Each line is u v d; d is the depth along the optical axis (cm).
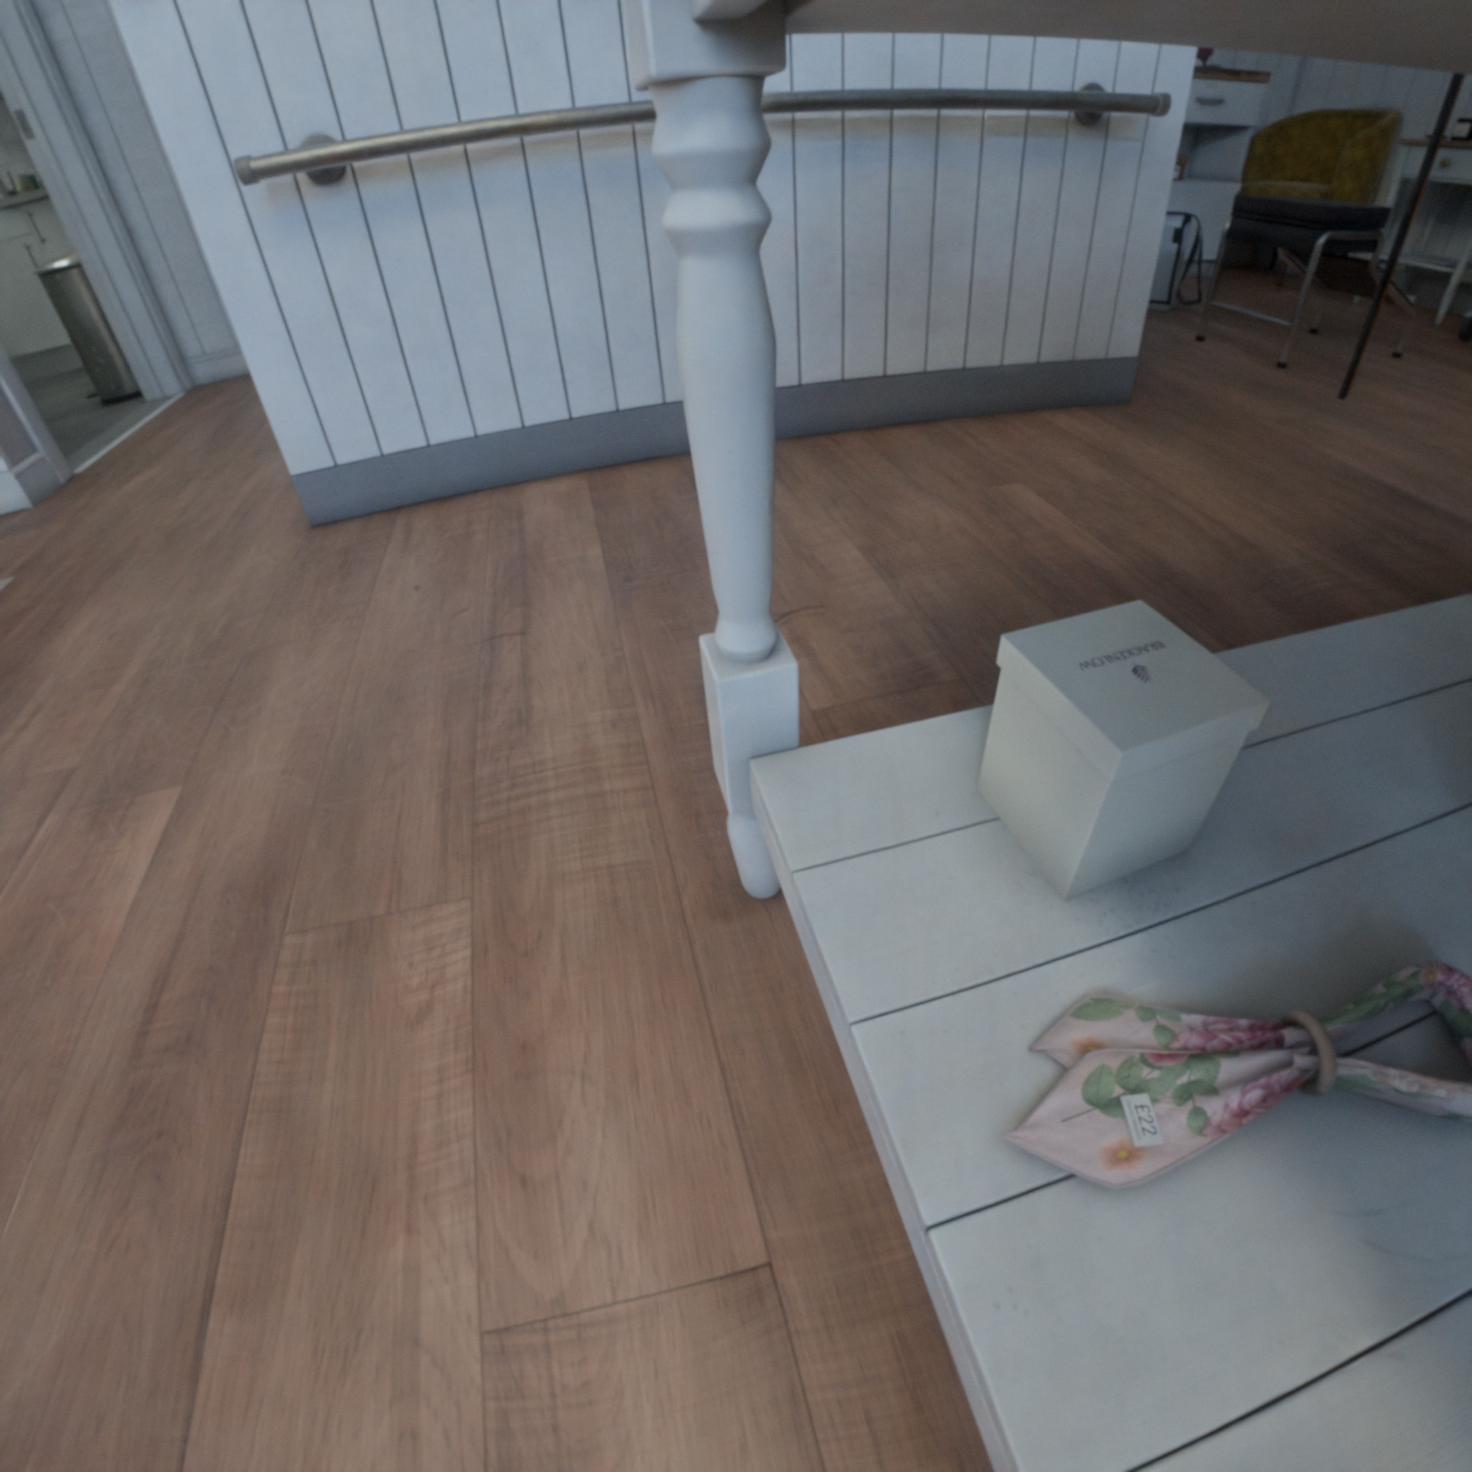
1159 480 129.3
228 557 131.9
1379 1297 24.5
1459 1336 23.0
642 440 145.4
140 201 228.3
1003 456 140.0
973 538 114.2
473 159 107.4
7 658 110.3
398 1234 45.1
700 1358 39.2
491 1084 53.5
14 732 93.2
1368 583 99.1
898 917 41.3
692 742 82.1
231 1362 38.9
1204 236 296.0
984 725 53.0
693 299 34.0
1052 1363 24.5
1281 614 94.1
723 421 37.5
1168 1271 26.4
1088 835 37.3
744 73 27.3
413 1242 44.7
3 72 187.7
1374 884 39.4
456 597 110.8
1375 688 53.0
